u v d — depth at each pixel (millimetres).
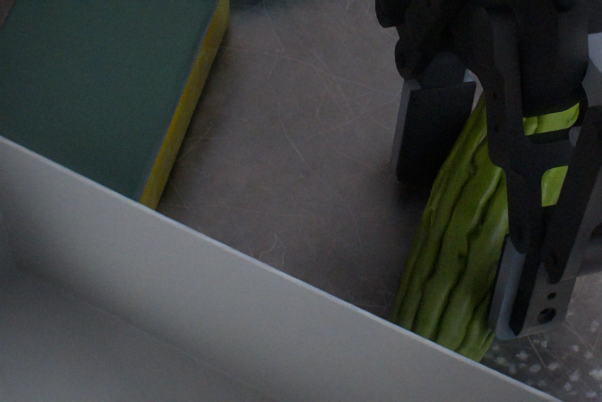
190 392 517
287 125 581
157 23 565
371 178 570
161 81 551
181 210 560
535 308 496
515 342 536
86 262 510
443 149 558
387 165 573
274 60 597
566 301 500
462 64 541
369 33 605
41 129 538
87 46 558
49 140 536
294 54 599
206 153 573
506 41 465
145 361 522
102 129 540
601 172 437
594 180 439
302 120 583
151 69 554
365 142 578
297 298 460
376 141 579
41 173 479
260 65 595
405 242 556
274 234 556
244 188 566
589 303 546
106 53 557
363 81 593
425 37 510
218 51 598
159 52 558
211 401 515
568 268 460
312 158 574
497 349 535
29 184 489
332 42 603
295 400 512
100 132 539
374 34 605
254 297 472
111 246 493
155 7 569
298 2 612
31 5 567
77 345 524
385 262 551
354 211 562
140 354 523
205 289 484
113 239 489
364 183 569
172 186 565
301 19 608
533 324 500
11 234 522
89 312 531
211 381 519
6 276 536
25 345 523
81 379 517
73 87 549
